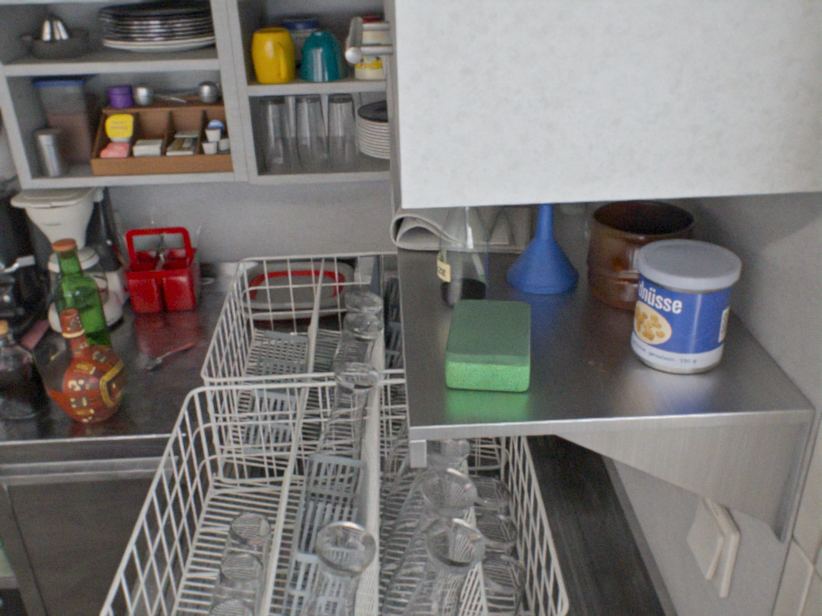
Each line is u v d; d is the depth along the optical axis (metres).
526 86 0.484
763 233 0.676
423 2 0.460
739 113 0.497
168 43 1.632
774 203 0.655
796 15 0.472
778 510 0.660
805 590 0.634
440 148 0.500
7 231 1.827
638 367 0.660
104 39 1.673
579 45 0.475
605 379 0.646
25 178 1.688
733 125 0.500
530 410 0.610
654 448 0.626
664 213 0.772
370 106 1.831
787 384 0.633
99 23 1.671
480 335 0.648
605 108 0.492
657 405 0.612
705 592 0.840
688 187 0.518
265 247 2.102
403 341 0.709
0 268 1.771
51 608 1.744
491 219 0.920
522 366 0.622
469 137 0.497
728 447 0.629
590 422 0.599
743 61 0.483
